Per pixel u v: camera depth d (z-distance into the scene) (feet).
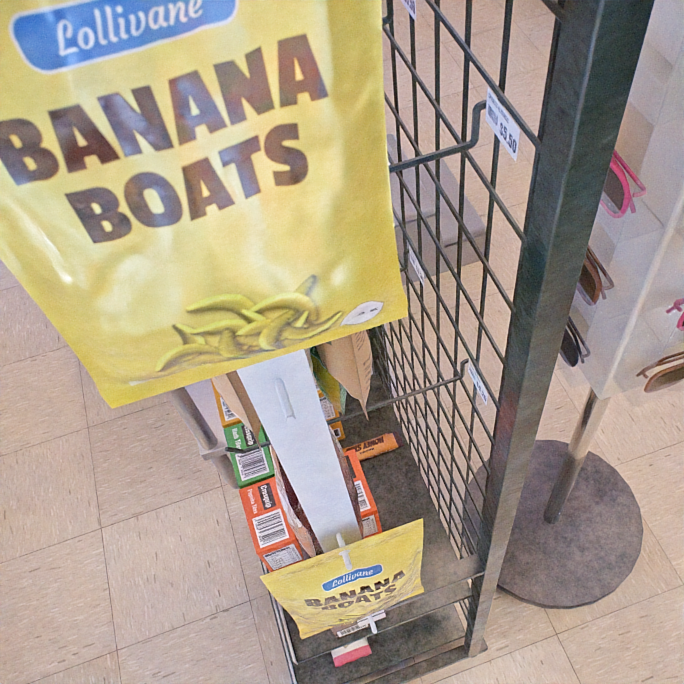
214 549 5.054
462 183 1.530
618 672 4.396
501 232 6.524
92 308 0.742
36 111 0.571
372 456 3.787
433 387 2.026
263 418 1.235
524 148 7.128
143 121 0.605
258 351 0.888
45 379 6.018
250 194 0.691
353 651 4.122
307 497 1.577
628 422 5.339
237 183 0.676
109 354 0.810
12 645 4.800
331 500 1.638
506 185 6.858
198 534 5.127
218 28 0.572
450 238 5.980
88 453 5.581
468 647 4.217
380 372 4.139
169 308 0.752
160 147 0.624
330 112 0.666
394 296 0.956
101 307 0.739
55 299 0.753
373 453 3.767
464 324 5.976
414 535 1.864
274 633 4.696
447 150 1.298
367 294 0.891
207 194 0.667
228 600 4.843
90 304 0.736
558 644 4.513
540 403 1.602
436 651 4.549
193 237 0.694
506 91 7.653
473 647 4.183
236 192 0.682
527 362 1.419
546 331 1.336
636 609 4.592
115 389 0.919
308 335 0.896
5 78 0.544
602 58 0.839
